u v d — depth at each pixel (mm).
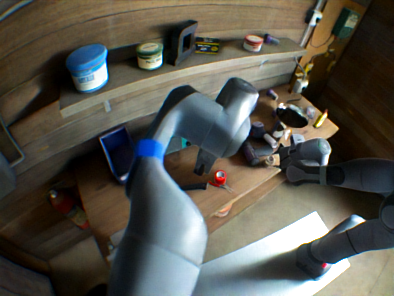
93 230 571
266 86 1606
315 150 775
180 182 889
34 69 317
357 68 2098
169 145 895
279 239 990
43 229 626
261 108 1436
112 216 650
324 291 1527
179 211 218
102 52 452
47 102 433
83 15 380
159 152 267
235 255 862
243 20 959
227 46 943
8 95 243
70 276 781
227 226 1657
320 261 845
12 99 268
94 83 472
